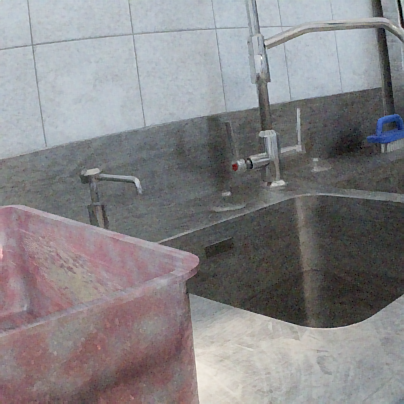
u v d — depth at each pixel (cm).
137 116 103.9
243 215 95.2
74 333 29.6
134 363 32.2
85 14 94.9
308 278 105.2
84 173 85.6
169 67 107.4
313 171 122.0
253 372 44.0
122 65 100.8
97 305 29.4
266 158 110.0
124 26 100.2
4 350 27.3
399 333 46.3
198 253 89.5
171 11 106.5
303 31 106.3
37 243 56.1
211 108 114.8
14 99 88.3
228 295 93.8
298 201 102.9
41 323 27.6
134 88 102.9
